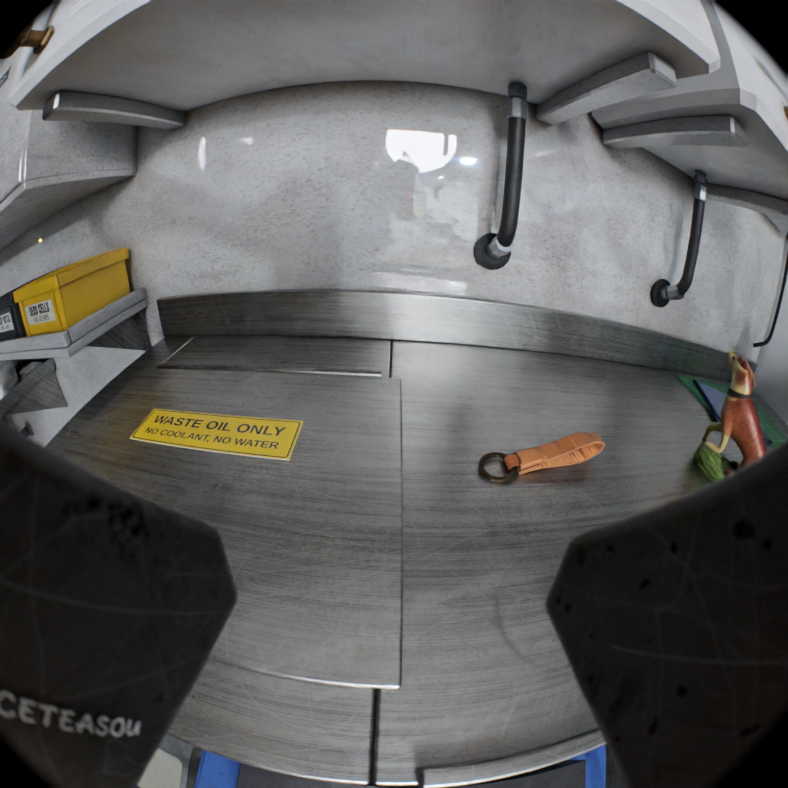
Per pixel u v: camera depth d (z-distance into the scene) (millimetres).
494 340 457
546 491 232
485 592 163
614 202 337
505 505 221
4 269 357
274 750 78
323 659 122
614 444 280
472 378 381
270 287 440
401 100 293
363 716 101
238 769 305
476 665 125
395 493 222
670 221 330
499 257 381
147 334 474
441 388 358
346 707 105
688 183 281
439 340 462
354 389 335
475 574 174
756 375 444
